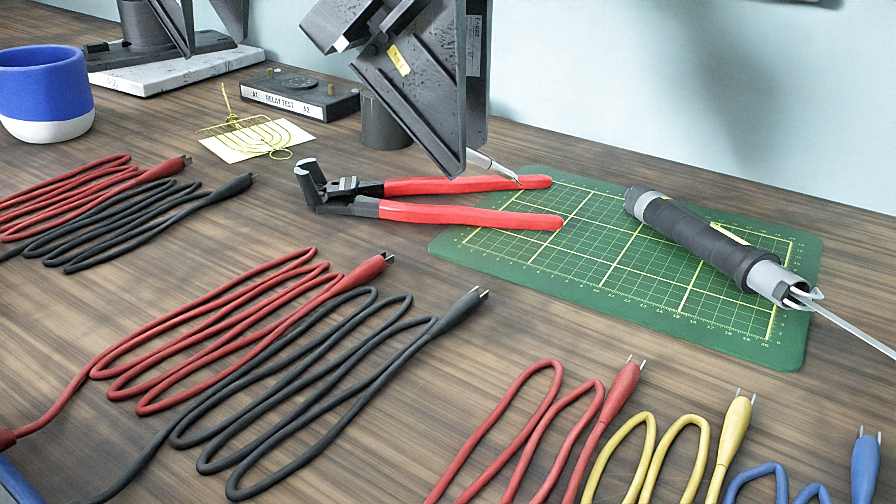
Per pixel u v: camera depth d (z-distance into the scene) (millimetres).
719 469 286
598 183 546
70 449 295
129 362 339
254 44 855
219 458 293
